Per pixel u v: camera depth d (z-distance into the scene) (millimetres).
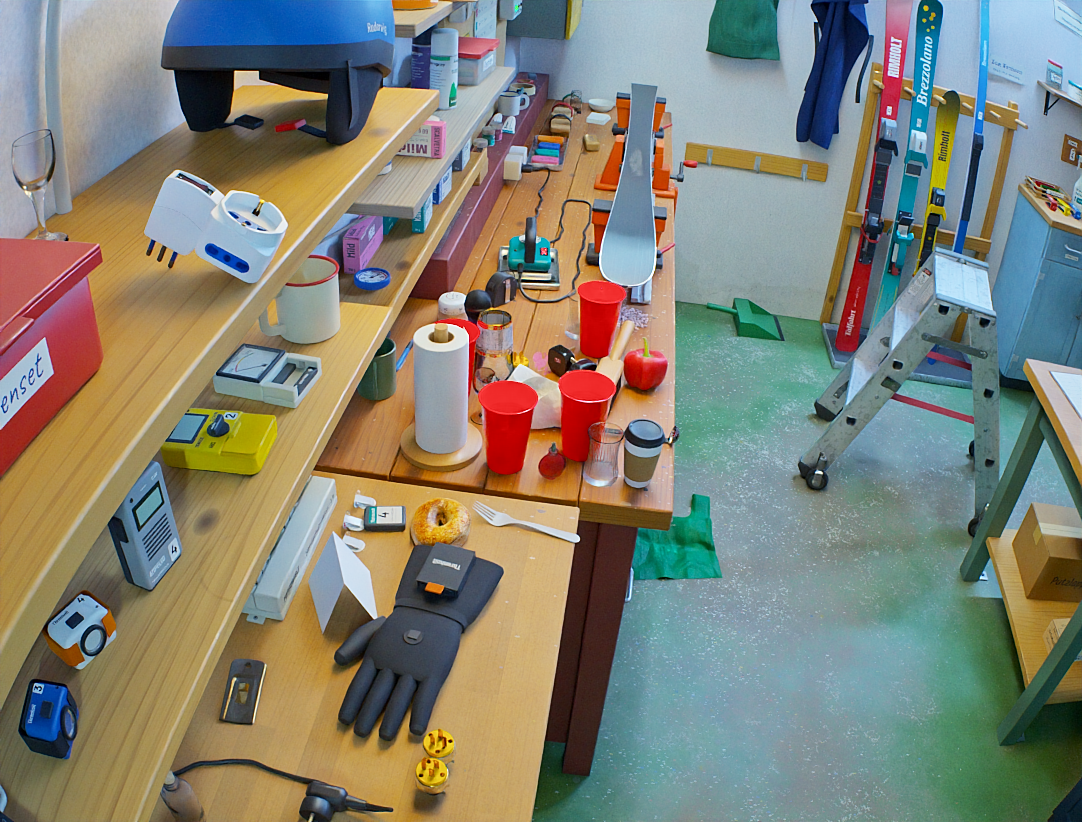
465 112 1580
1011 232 3354
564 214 2370
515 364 1653
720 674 2181
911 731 2016
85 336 440
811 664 2213
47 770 539
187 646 671
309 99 930
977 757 1924
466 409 1446
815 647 2263
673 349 1814
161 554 718
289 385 972
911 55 3042
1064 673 1759
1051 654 1786
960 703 2084
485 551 1244
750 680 2166
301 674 1039
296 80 919
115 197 683
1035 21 2780
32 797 510
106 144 725
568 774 1916
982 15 2840
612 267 1818
